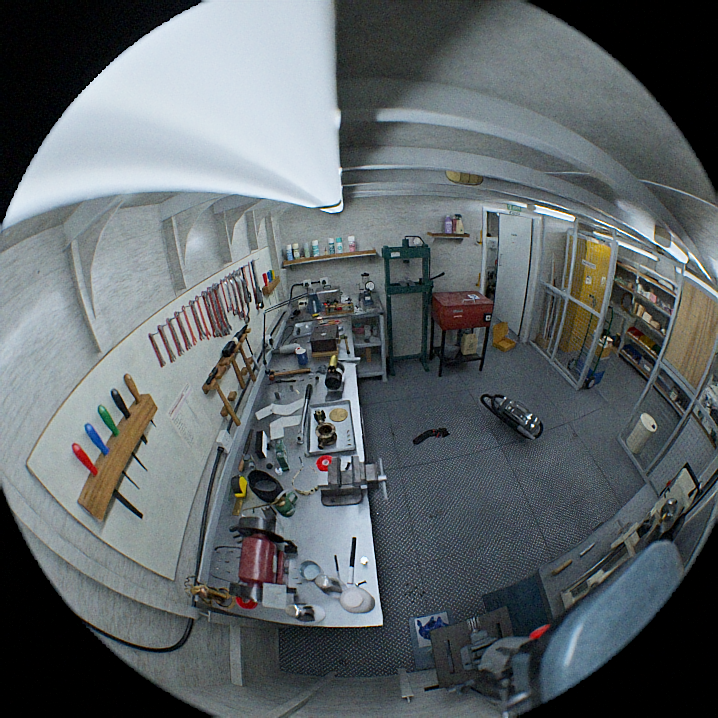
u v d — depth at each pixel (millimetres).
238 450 1161
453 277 2924
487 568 1124
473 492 1685
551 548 1074
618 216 710
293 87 52
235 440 1164
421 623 849
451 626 403
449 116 239
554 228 2563
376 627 880
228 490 947
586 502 1261
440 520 1534
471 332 3161
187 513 635
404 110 235
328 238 2547
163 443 628
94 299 337
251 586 475
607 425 1839
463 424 2322
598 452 1617
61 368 252
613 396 2162
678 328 819
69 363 283
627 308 2659
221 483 927
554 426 2061
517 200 1563
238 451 1156
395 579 1184
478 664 218
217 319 1143
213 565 614
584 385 2467
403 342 3348
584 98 95
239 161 111
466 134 456
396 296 3011
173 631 227
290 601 473
